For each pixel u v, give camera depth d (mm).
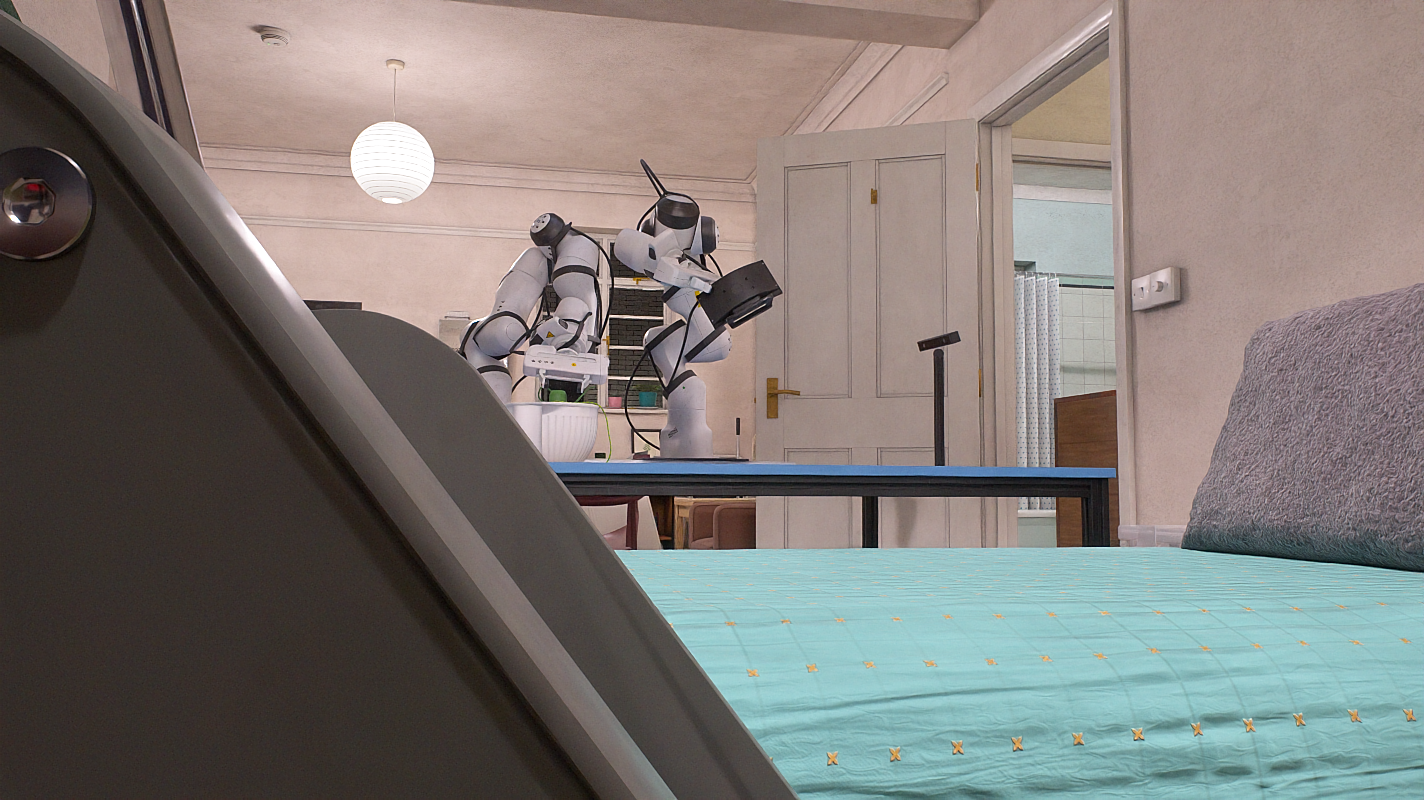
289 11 4542
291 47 4914
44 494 96
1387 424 1321
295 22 4649
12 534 95
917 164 3837
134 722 95
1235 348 2495
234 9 4529
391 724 97
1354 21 2175
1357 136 2160
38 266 97
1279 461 1493
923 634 777
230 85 5389
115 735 95
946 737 700
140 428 97
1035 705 720
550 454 2275
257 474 97
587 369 2535
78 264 98
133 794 94
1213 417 2565
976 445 3693
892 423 3780
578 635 309
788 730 681
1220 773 729
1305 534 1412
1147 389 2824
